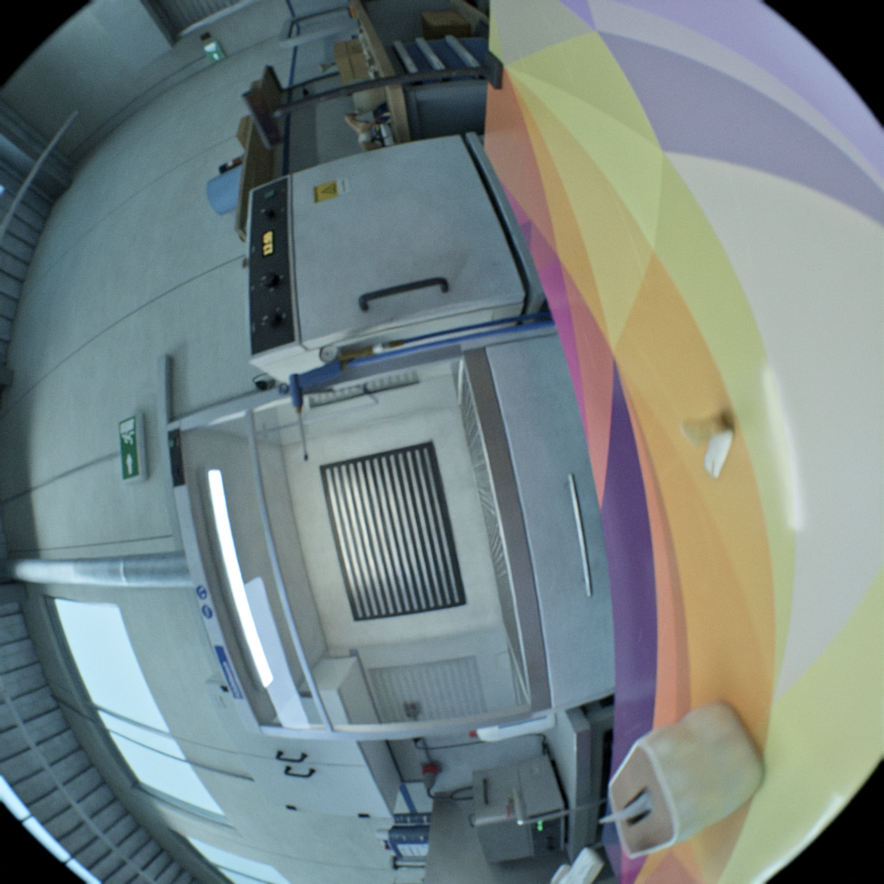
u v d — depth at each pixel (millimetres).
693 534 281
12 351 1740
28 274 1848
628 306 326
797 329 123
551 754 908
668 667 323
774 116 58
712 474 242
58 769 814
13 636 1258
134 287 1572
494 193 807
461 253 789
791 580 144
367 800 964
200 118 1743
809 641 112
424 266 792
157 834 1201
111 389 1518
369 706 1236
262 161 1410
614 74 162
